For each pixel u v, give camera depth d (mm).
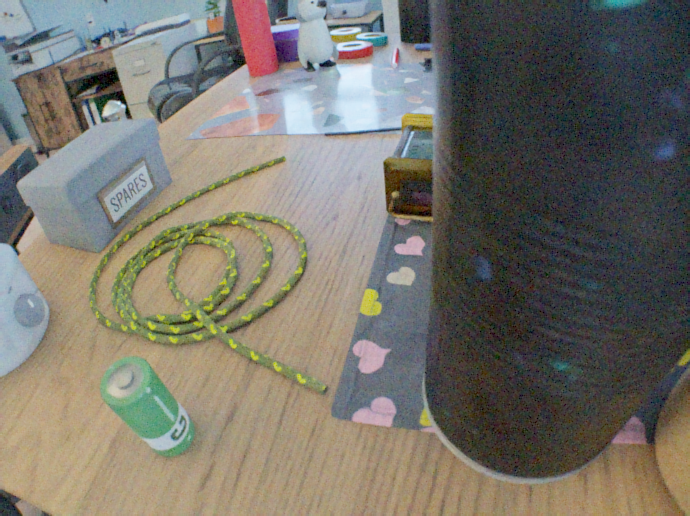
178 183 381
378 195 318
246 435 179
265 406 191
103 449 175
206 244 298
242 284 260
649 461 137
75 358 224
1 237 966
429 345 155
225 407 192
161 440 162
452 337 124
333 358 209
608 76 51
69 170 284
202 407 193
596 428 108
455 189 95
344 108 470
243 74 676
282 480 161
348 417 181
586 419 104
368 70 589
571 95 58
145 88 2065
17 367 221
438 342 137
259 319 235
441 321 129
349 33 778
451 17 72
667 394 157
